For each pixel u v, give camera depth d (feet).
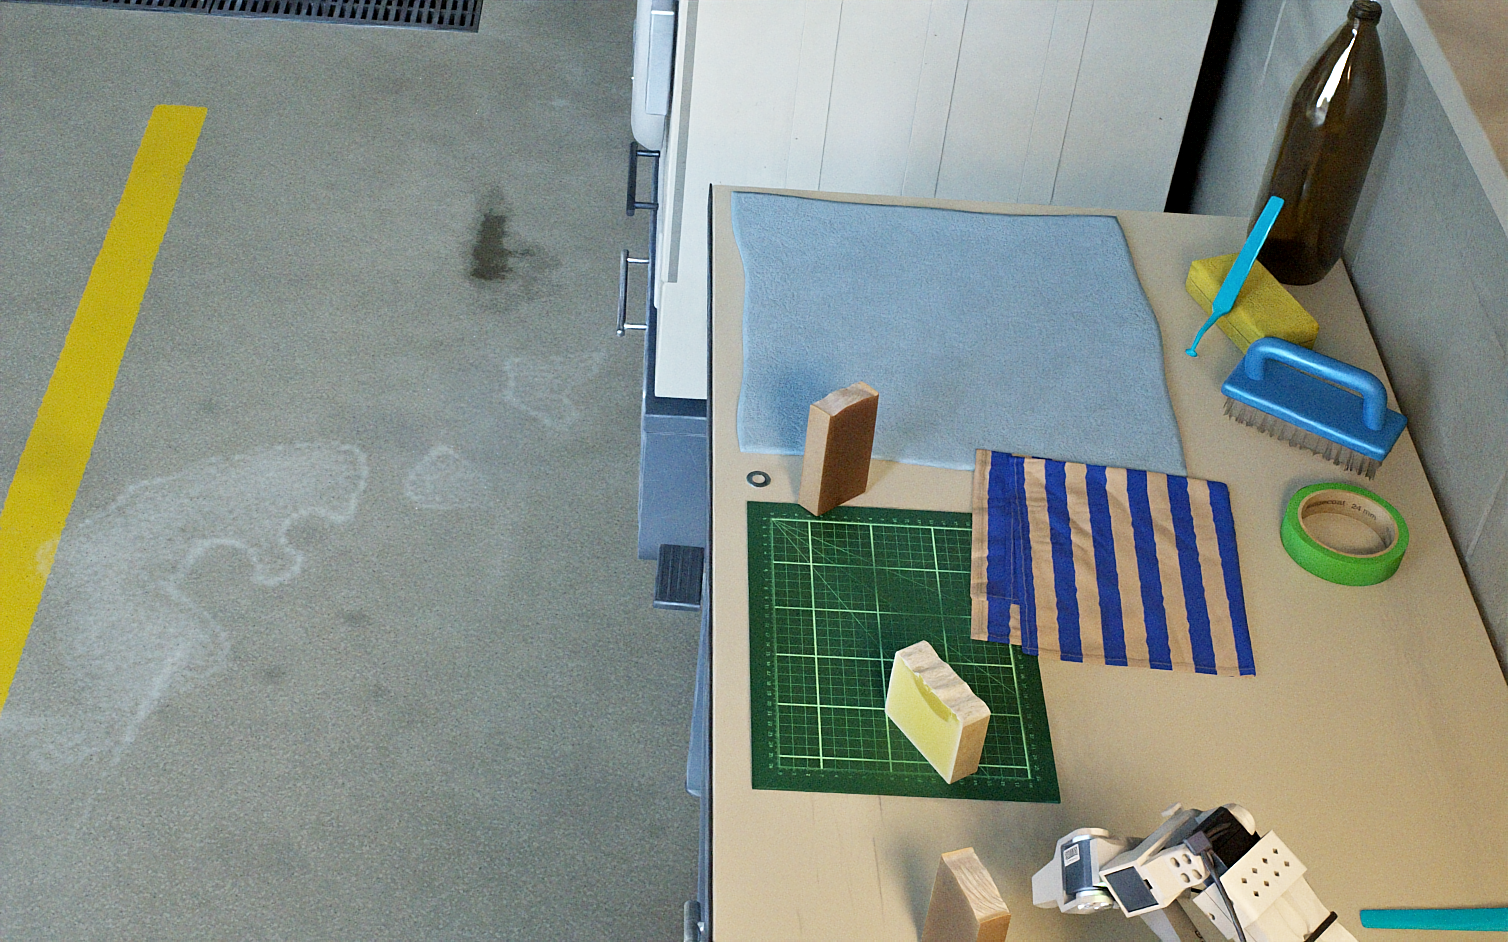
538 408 10.214
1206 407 6.059
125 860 8.002
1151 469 5.803
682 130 8.029
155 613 8.985
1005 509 5.625
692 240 8.366
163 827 8.134
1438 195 5.991
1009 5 7.686
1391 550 5.532
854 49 7.803
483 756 8.529
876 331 6.189
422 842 8.177
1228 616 5.379
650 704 8.814
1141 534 5.600
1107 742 5.046
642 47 8.185
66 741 8.418
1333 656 5.329
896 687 4.960
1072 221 6.702
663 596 8.644
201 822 8.166
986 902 4.256
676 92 7.921
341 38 12.691
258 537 9.385
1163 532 5.613
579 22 13.064
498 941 7.857
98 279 10.712
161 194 11.319
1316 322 6.220
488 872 8.093
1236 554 5.554
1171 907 3.886
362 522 9.511
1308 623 5.413
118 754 8.388
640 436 10.115
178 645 8.857
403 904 7.949
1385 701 5.223
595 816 8.341
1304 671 5.280
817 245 6.498
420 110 12.153
